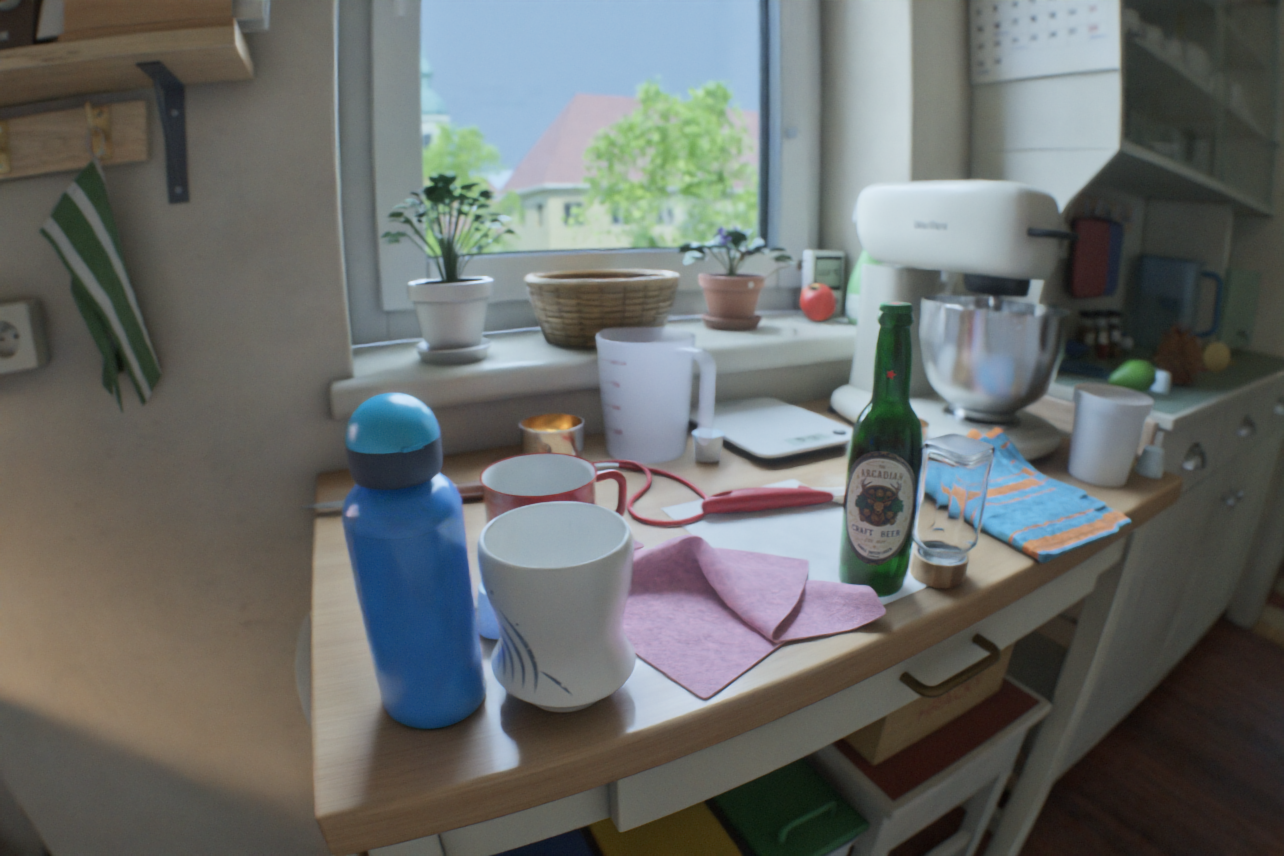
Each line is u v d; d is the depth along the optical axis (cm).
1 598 56.9
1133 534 69.0
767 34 108.9
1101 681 99.9
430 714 33.3
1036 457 72.2
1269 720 113.3
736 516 61.5
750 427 83.0
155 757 70.1
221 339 63.8
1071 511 56.4
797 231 118.9
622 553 33.3
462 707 34.3
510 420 81.7
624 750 33.8
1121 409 61.4
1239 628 151.0
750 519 60.8
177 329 61.3
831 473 72.0
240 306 63.9
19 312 50.0
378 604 31.1
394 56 81.3
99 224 50.4
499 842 37.1
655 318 86.9
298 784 80.8
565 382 80.6
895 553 44.7
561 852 66.6
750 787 76.3
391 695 33.2
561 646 33.0
